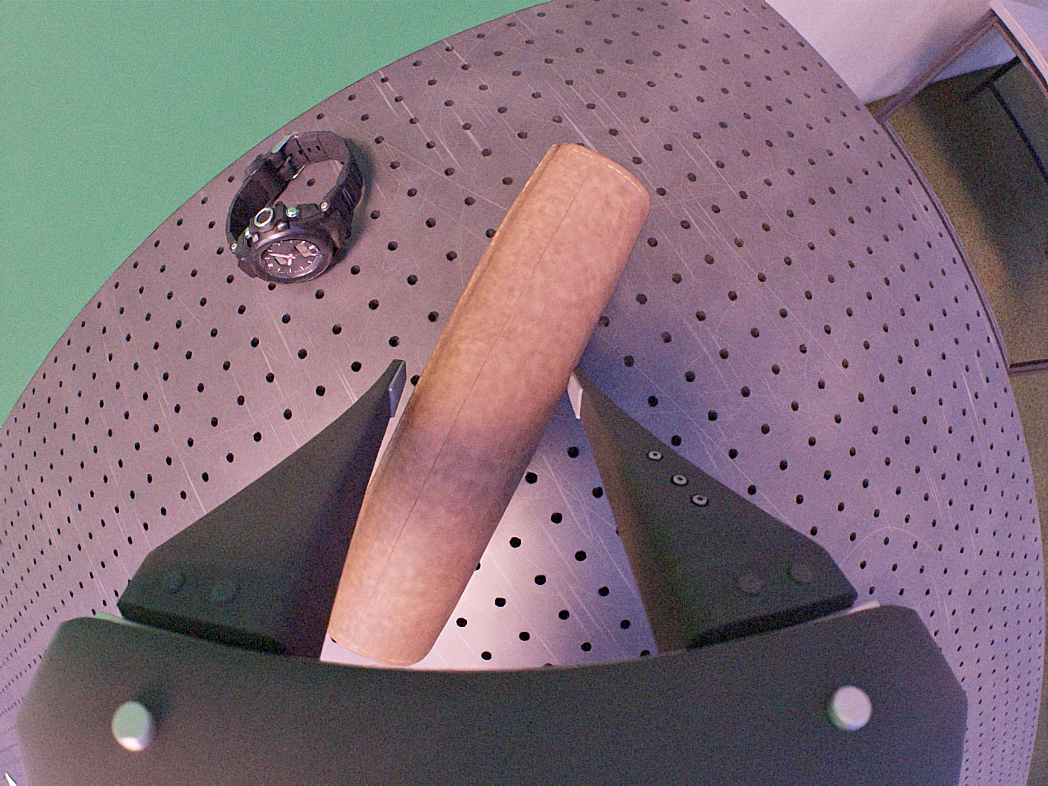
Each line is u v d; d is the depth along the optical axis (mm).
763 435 234
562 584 227
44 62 76
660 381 234
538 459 231
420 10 209
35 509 219
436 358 133
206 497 225
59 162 128
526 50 245
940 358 240
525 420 134
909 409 237
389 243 236
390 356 232
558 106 243
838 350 238
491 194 238
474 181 239
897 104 744
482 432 128
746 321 237
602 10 249
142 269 232
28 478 220
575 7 249
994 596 230
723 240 240
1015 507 235
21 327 182
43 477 221
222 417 228
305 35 181
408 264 235
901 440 235
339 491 82
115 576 219
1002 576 232
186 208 235
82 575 218
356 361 233
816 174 245
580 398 135
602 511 230
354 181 213
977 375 240
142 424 226
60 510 220
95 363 228
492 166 239
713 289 238
